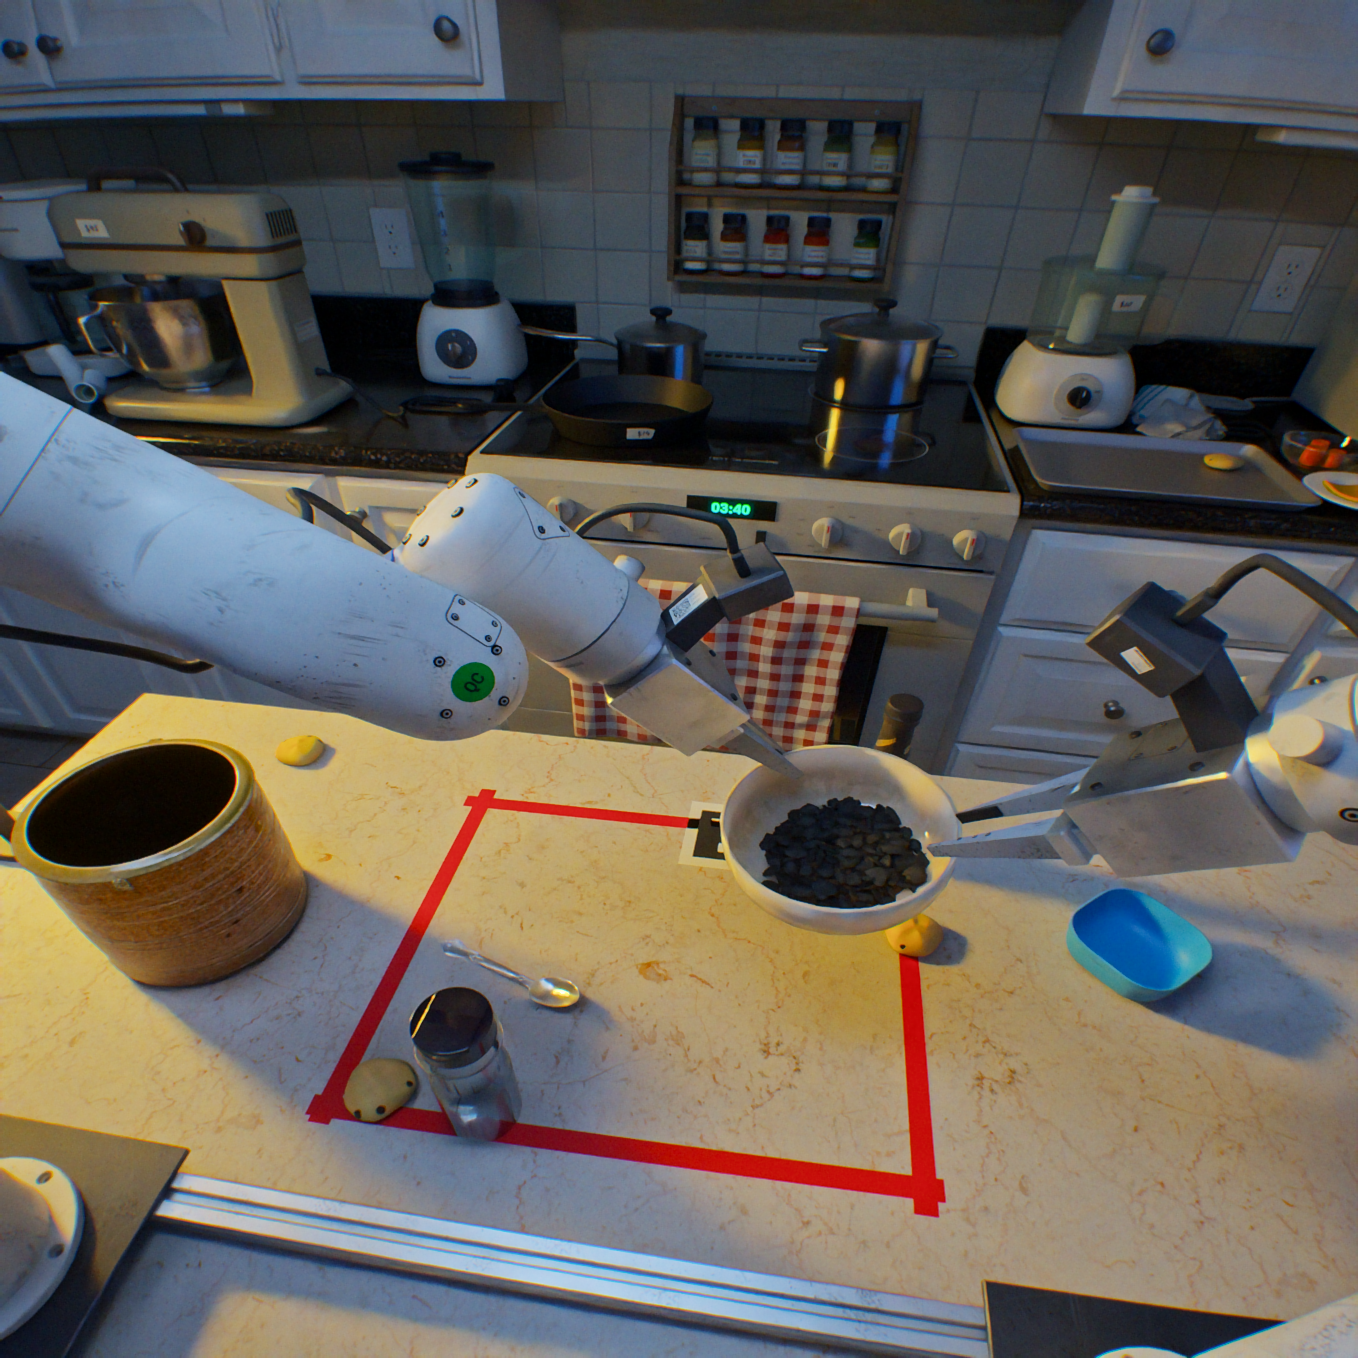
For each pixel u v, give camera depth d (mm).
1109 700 1305
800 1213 555
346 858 807
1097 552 1134
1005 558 1184
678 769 921
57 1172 526
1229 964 722
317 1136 591
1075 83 1096
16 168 1561
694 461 1162
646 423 1162
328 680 330
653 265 1517
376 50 1096
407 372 1521
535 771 914
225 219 1094
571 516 1184
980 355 1523
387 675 341
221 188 1535
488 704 372
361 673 335
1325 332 1369
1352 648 1188
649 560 1229
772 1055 648
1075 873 805
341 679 332
